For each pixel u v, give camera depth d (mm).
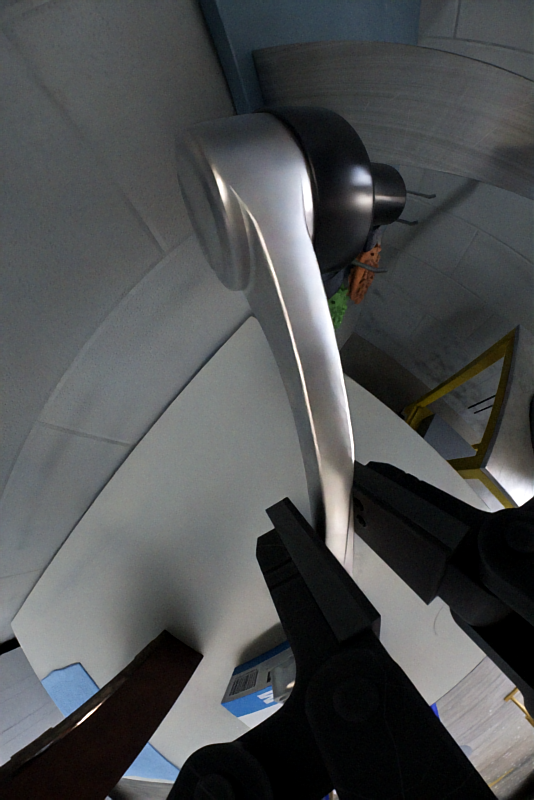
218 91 58
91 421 227
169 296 196
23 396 147
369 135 55
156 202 118
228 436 265
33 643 295
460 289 376
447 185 183
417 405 680
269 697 108
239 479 248
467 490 143
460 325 463
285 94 54
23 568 274
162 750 131
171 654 180
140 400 267
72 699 212
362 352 1014
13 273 88
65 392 179
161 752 129
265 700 108
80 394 195
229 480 251
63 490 254
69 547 313
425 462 174
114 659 226
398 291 612
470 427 687
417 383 862
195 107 66
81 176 73
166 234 146
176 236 153
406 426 193
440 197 224
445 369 660
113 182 89
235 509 240
